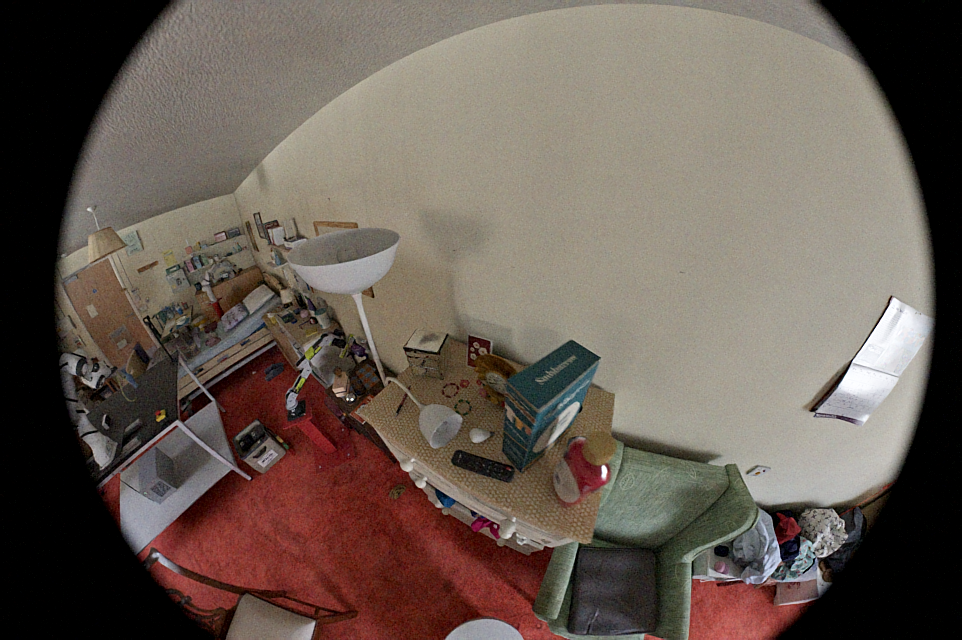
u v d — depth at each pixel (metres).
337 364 1.776
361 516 1.079
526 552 0.925
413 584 0.763
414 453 0.543
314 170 0.998
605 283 0.594
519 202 0.605
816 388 0.336
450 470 0.508
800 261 0.298
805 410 0.372
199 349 1.458
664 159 0.392
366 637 0.432
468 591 0.759
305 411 1.199
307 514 0.989
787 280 0.332
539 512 0.414
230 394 1.695
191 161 0.667
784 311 0.358
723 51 0.209
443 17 0.345
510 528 0.456
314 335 1.552
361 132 0.734
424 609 0.643
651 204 0.451
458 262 0.808
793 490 0.446
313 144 0.909
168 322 1.341
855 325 0.225
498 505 0.437
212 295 2.300
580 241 0.577
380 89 0.607
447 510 1.044
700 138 0.331
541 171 0.538
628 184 0.456
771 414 0.452
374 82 0.601
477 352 0.811
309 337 1.526
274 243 1.530
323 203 1.083
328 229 1.156
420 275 0.938
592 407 0.676
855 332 0.227
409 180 0.740
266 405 1.707
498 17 0.355
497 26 0.381
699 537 0.498
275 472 1.176
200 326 2.312
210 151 0.692
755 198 0.317
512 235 0.663
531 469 0.512
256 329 2.007
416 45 0.457
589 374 0.440
